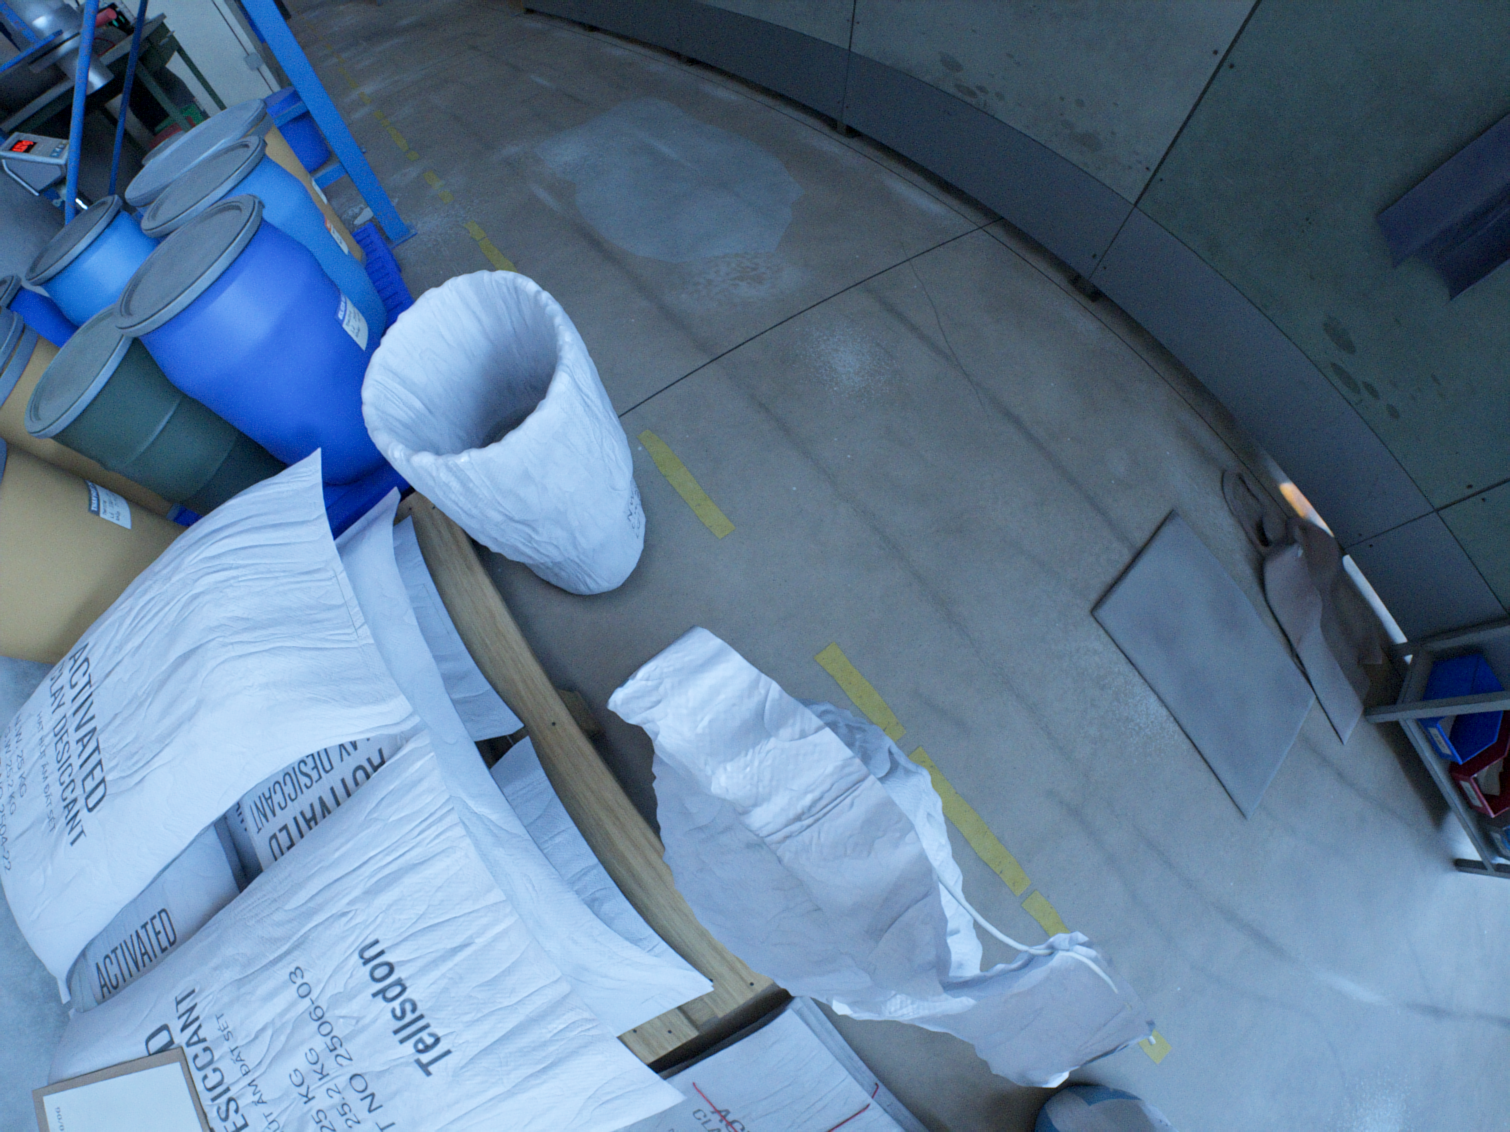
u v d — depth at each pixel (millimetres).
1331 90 462
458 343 601
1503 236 364
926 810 306
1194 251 895
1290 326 798
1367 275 596
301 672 429
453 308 559
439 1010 309
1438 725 662
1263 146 620
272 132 696
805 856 203
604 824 688
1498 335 442
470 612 794
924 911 171
